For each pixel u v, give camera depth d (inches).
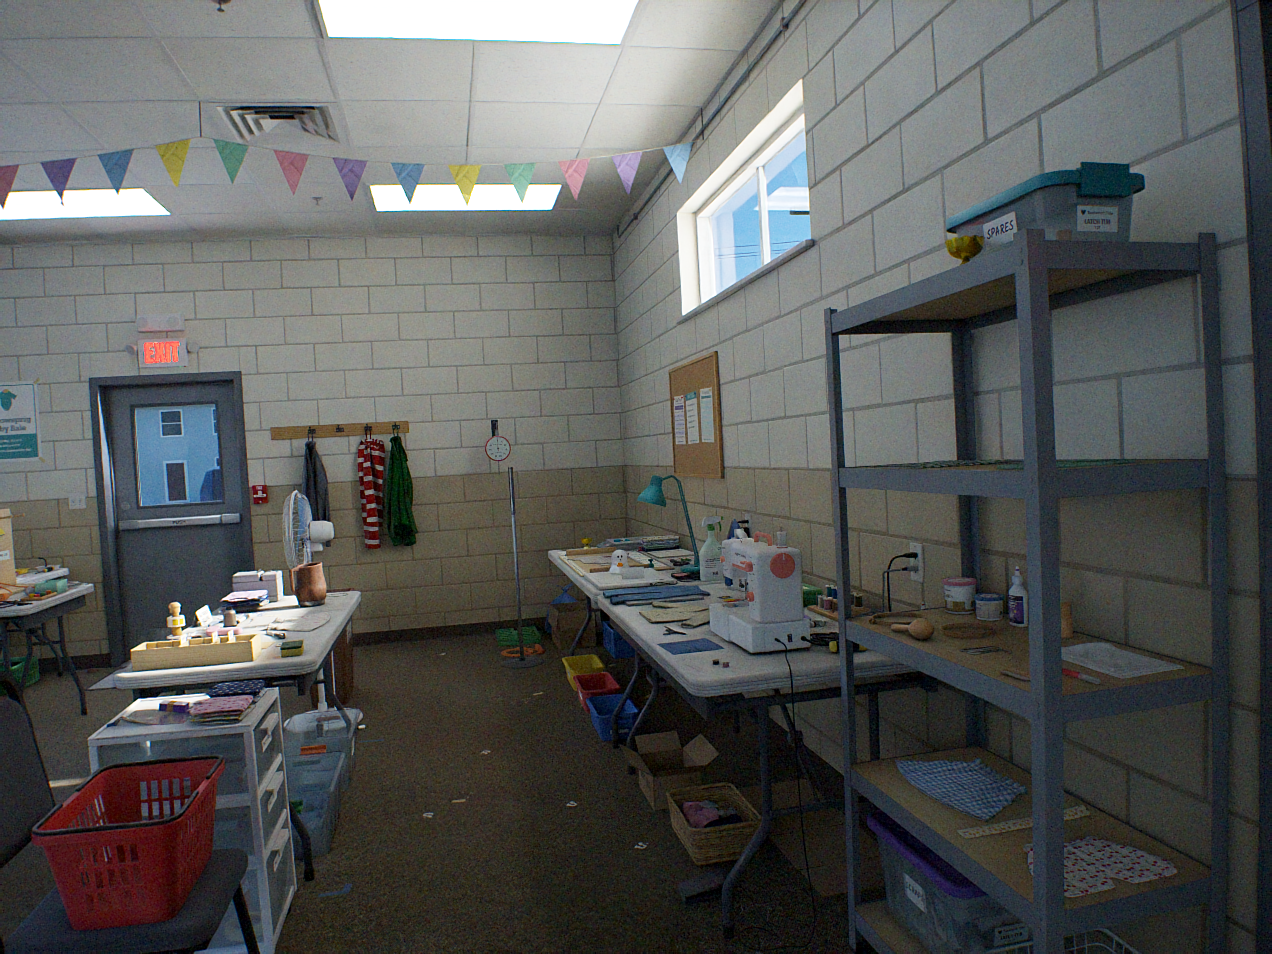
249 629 127.93
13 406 233.95
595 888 104.46
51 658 237.46
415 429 256.36
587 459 266.87
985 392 87.01
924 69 93.23
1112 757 71.99
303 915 100.64
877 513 111.13
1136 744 69.13
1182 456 63.15
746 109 147.22
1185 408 62.59
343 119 163.88
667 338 209.27
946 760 86.81
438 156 188.29
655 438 227.49
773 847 112.68
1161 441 65.03
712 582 150.57
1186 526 63.15
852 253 113.17
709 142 168.06
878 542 111.27
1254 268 55.49
